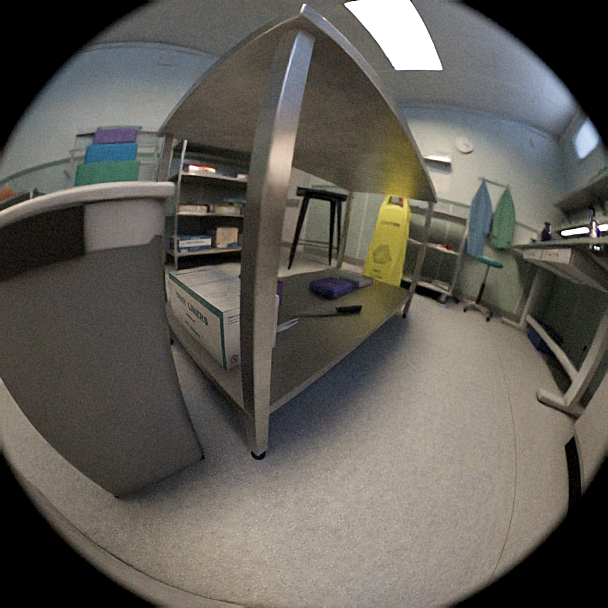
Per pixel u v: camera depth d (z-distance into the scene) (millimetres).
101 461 154
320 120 428
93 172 793
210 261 2209
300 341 602
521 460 285
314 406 612
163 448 266
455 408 601
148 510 191
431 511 257
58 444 88
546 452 241
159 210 179
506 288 1749
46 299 93
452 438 473
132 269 174
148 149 1287
